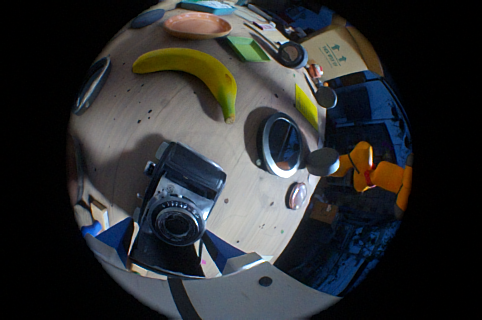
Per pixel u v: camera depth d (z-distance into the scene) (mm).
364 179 255
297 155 212
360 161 273
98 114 51
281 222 220
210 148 144
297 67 203
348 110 1861
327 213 976
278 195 209
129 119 87
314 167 210
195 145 135
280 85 218
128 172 89
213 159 146
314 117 300
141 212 74
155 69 84
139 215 73
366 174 243
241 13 157
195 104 132
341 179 1938
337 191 1805
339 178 2002
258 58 181
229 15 143
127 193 86
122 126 82
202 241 77
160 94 107
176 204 67
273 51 221
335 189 1967
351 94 1421
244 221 171
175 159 96
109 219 59
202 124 138
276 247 222
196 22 96
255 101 180
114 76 52
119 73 57
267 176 192
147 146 104
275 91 207
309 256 3165
